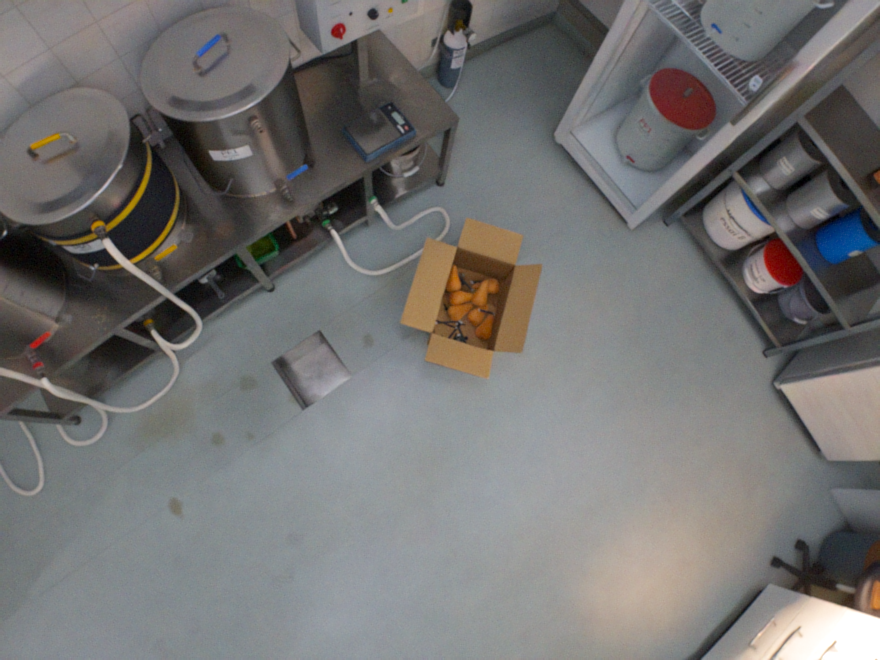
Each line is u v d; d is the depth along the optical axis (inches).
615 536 75.63
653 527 76.65
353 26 53.85
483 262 78.58
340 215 77.74
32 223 39.85
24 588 62.23
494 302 82.83
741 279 84.14
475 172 88.96
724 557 76.58
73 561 64.62
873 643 47.90
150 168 48.30
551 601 72.01
